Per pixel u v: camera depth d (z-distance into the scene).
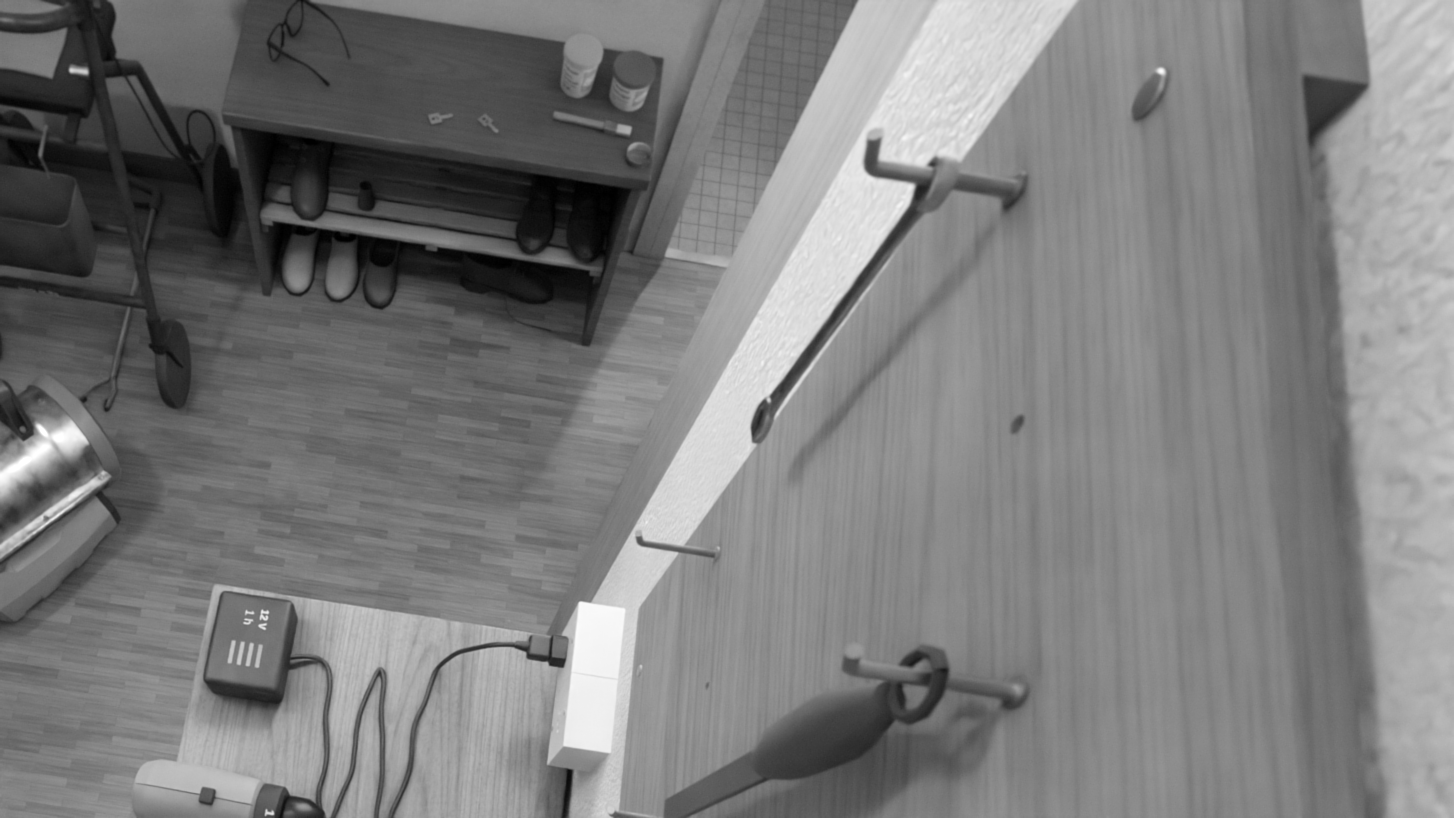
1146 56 0.187
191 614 1.824
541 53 1.597
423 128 1.553
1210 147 0.167
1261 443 0.147
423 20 1.602
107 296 1.644
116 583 1.832
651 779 0.493
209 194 1.862
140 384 1.930
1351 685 0.136
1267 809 0.136
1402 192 0.153
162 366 1.758
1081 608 0.182
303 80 1.564
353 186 1.806
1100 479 0.182
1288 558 0.140
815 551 0.318
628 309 2.018
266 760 0.844
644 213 1.945
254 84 1.558
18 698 1.773
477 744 0.855
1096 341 0.189
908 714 0.201
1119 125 0.192
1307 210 0.155
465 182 1.819
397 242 1.952
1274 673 0.138
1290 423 0.145
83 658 1.795
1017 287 0.221
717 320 0.780
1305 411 0.146
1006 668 0.203
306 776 0.842
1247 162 0.158
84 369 1.932
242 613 0.826
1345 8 0.165
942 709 0.226
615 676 0.730
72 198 1.414
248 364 1.951
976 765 0.209
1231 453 0.152
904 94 0.355
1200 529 0.156
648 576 0.675
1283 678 0.137
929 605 0.239
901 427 0.269
